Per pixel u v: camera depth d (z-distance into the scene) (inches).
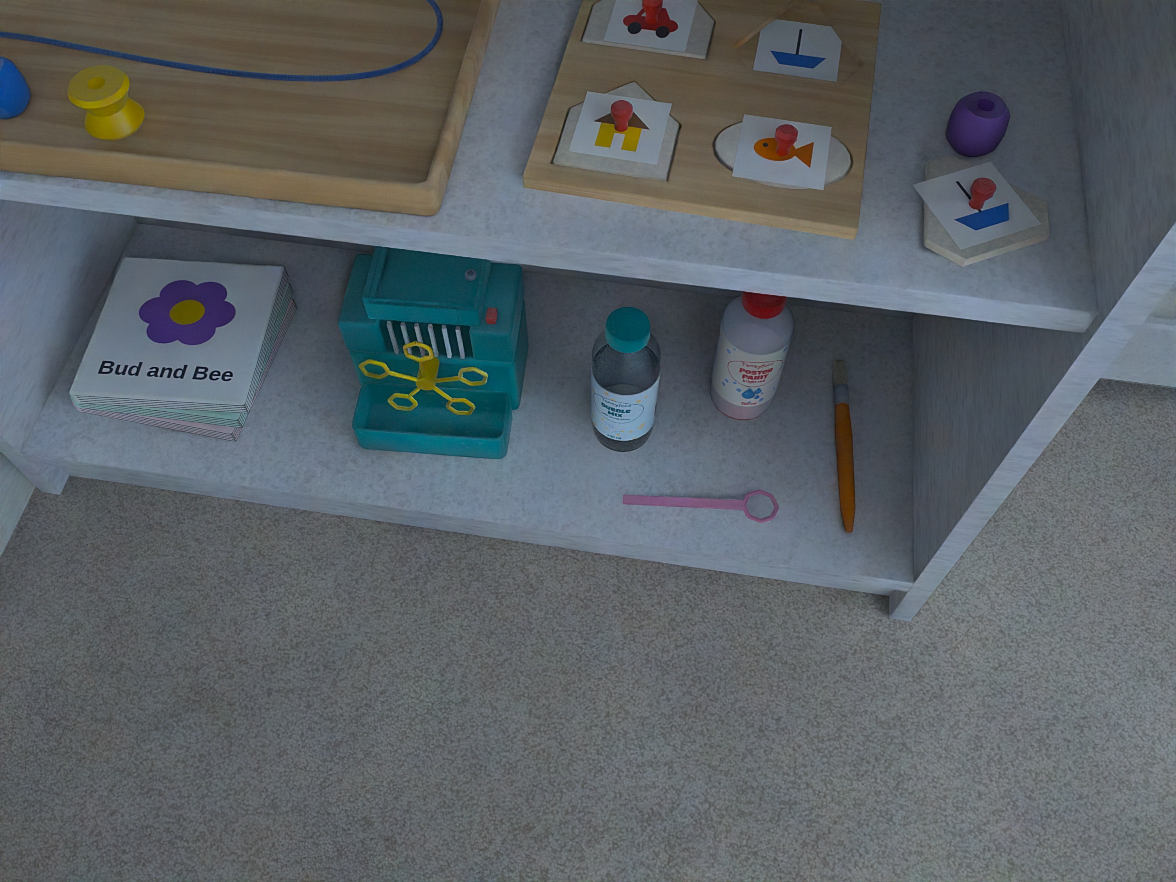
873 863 30.39
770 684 33.19
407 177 21.95
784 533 32.61
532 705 32.85
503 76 23.90
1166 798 31.34
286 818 31.07
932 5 25.21
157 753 32.08
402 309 30.82
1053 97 23.50
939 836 30.78
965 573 35.19
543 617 34.39
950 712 32.71
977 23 24.86
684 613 34.45
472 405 33.15
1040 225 21.16
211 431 34.02
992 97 21.89
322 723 32.56
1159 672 33.38
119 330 34.31
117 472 34.24
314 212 21.70
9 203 32.02
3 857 30.51
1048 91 23.60
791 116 22.68
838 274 20.80
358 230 21.76
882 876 30.20
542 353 36.26
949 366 31.05
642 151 22.06
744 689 33.11
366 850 30.60
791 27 24.54
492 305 31.67
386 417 34.70
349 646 33.87
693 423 34.74
